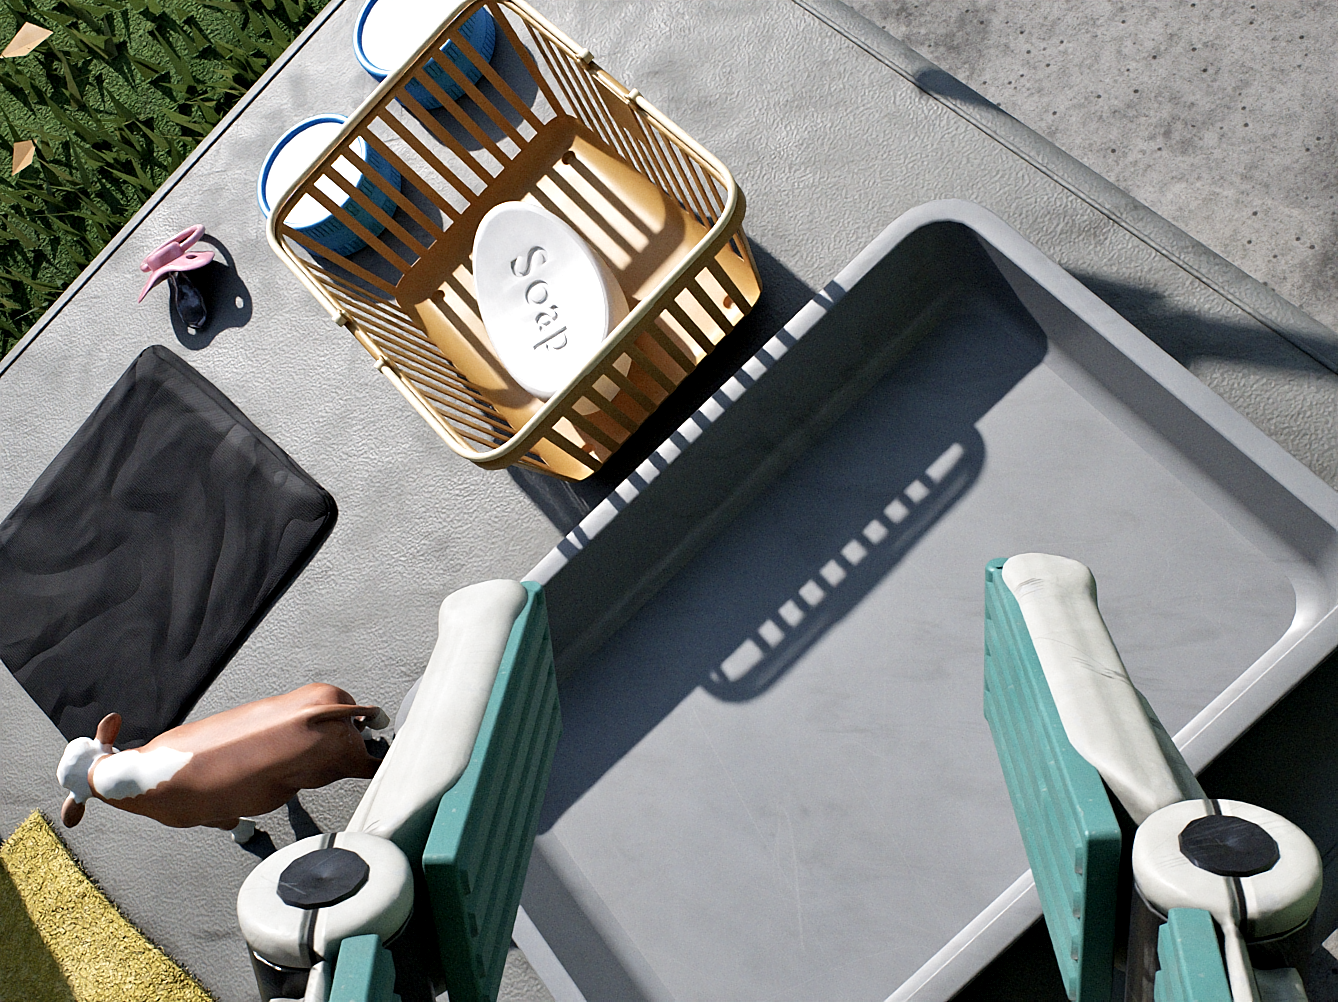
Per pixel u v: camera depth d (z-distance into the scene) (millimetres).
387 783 167
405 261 696
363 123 621
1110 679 174
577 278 603
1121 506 532
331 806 622
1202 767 456
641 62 679
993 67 1477
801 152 632
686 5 679
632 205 651
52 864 661
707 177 556
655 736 573
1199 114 1380
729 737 562
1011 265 535
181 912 635
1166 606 516
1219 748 456
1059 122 1432
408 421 668
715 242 539
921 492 562
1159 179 1376
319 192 628
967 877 514
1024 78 1460
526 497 632
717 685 570
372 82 739
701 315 622
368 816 164
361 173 683
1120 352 507
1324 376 522
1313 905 141
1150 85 1407
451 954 160
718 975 536
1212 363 538
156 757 571
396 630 637
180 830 648
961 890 513
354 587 652
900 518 562
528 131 692
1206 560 515
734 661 570
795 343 554
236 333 723
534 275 610
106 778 571
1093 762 160
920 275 567
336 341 698
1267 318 535
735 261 616
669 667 580
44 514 730
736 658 570
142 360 736
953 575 548
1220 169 1356
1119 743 162
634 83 677
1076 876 156
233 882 629
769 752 554
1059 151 590
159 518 700
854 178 618
